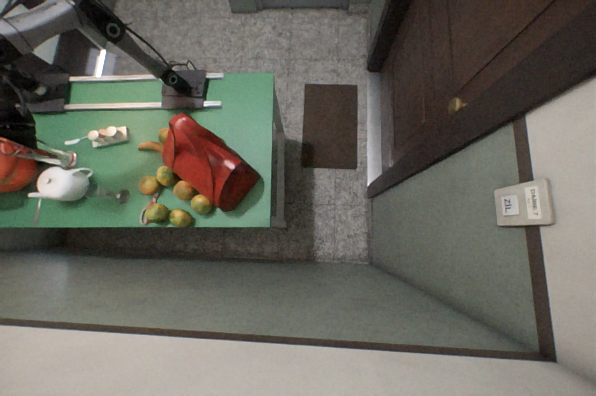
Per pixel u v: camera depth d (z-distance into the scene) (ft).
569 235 1.256
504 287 1.661
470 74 2.542
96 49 6.558
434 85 3.334
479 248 1.920
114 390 0.928
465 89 2.639
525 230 1.512
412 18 4.170
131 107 3.477
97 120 3.528
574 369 1.209
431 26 3.486
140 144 3.352
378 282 3.241
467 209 2.086
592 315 1.141
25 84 3.198
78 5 1.915
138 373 1.040
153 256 4.867
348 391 0.983
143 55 2.613
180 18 6.801
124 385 0.959
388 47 5.387
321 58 6.394
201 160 2.459
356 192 5.722
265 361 1.179
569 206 1.261
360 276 3.634
